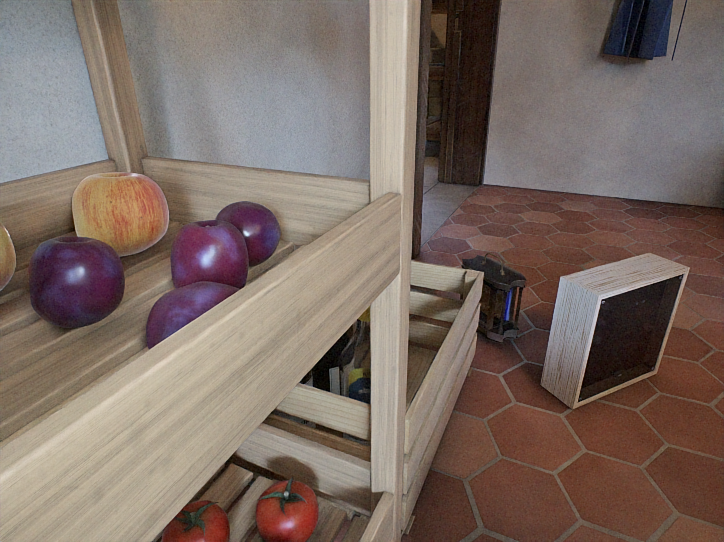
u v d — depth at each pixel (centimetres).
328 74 86.8
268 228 34.9
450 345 71.0
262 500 49.0
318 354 27.0
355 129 100.5
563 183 218.4
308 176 40.2
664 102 190.2
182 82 56.8
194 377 17.8
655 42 166.3
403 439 48.1
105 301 27.6
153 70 52.9
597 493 71.1
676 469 74.9
